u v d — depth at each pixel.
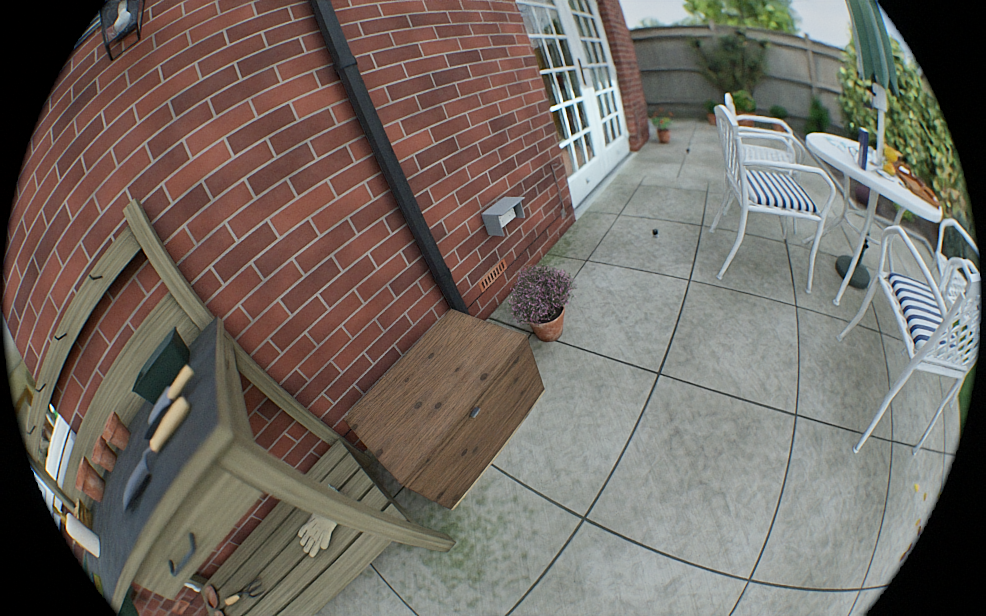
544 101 1.541
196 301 0.537
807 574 0.221
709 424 0.796
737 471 0.633
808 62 1.592
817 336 0.778
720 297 1.167
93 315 0.285
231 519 0.265
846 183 0.689
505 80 1.274
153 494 0.166
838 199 1.269
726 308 1.109
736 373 0.880
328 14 0.545
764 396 0.760
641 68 3.779
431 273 1.246
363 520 0.478
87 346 0.262
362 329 1.054
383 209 1.011
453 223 1.272
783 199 0.856
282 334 0.822
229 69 0.451
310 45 0.606
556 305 1.203
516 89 1.347
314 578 0.532
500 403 0.920
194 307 0.534
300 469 0.916
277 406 0.832
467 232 1.346
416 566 0.720
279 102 0.620
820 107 1.792
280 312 0.806
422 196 1.121
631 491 0.746
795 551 0.317
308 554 0.596
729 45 2.394
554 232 1.908
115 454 0.253
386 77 0.851
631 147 3.010
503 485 0.899
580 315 1.396
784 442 0.604
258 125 0.600
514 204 1.349
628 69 2.504
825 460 0.457
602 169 2.517
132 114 0.254
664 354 1.079
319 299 0.904
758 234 1.370
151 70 0.236
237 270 0.673
